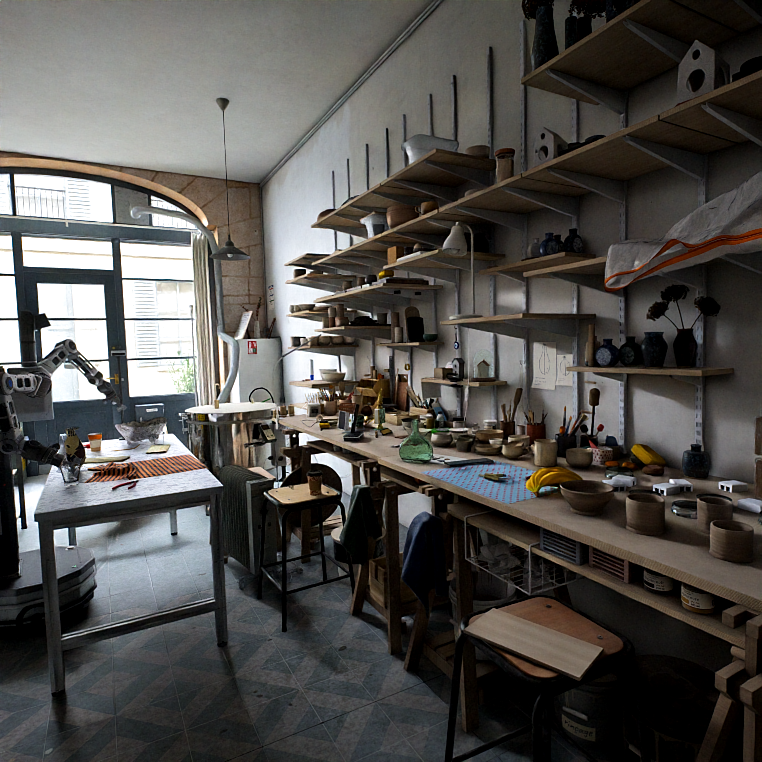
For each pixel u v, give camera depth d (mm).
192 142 5243
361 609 2628
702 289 1862
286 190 5758
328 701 1976
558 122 2403
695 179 1876
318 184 4949
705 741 1118
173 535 3815
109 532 3920
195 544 3625
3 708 1989
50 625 2028
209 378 6586
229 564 3269
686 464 1849
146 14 3241
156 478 2481
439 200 3255
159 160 5708
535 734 1128
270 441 4263
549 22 1922
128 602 2808
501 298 2809
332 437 2908
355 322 3765
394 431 3052
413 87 3436
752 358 1746
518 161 2640
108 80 4010
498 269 2511
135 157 5601
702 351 1874
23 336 2624
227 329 6489
